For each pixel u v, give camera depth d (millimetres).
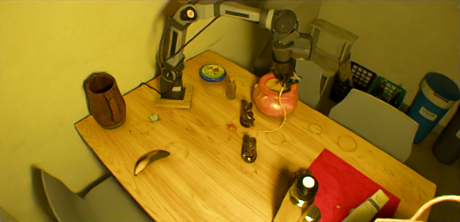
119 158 868
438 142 1880
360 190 842
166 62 937
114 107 849
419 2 1730
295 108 1108
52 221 1132
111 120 910
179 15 790
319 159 927
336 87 2261
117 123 944
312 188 554
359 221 731
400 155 1112
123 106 934
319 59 2306
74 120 990
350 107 1193
